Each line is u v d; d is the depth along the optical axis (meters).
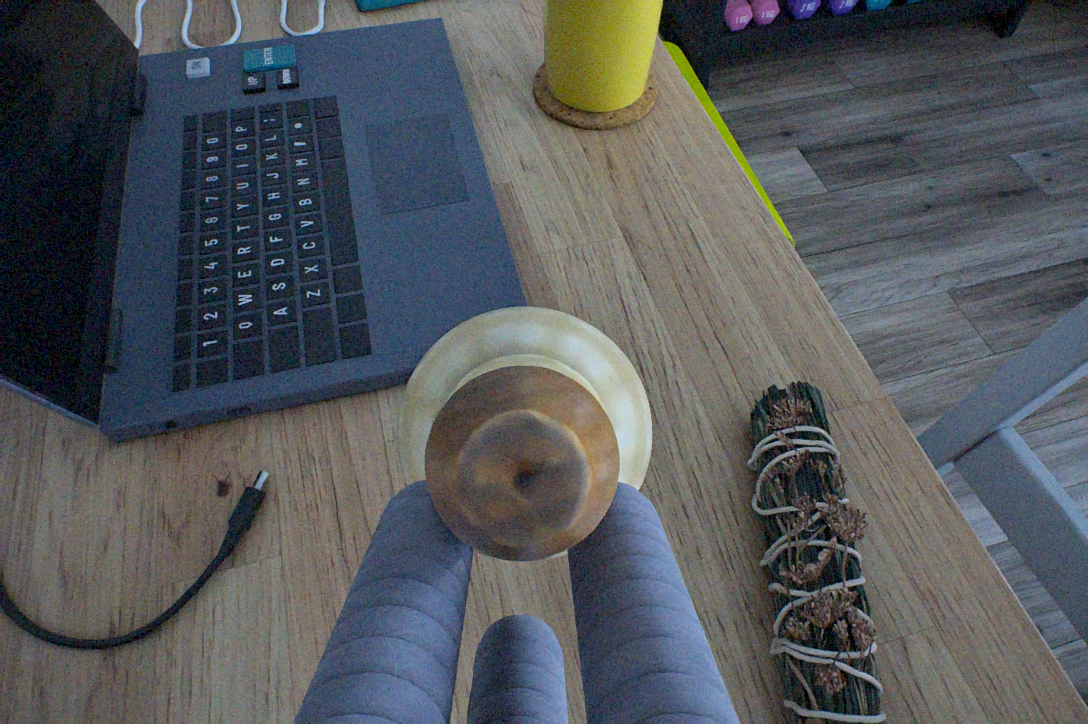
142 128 0.470
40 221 0.351
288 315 0.385
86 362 0.349
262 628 0.312
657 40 0.560
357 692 0.071
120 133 0.448
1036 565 0.445
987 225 1.470
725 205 0.460
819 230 1.456
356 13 0.575
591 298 0.416
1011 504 0.453
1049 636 1.020
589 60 0.460
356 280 0.399
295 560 0.329
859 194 1.515
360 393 0.379
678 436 0.367
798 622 0.288
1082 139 1.625
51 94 0.394
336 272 0.402
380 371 0.368
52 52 0.408
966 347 1.299
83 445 0.360
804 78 1.737
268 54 0.511
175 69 0.506
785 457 0.326
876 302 1.354
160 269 0.403
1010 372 0.427
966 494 1.139
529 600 0.320
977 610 0.320
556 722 0.107
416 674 0.076
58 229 0.362
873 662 0.282
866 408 0.378
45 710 0.293
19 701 0.295
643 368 0.390
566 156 0.484
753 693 0.300
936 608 0.321
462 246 0.416
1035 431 1.204
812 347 0.399
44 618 0.313
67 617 0.313
